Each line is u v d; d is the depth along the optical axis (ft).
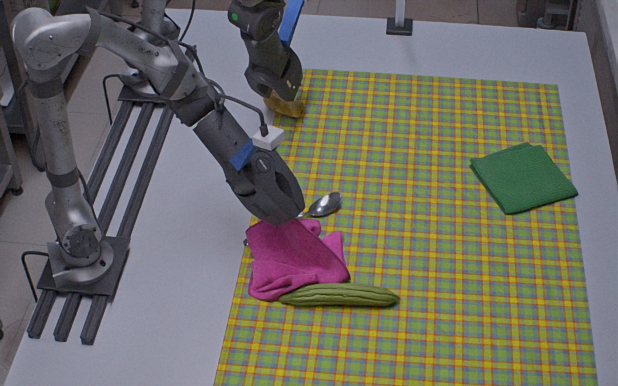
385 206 5.516
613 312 4.869
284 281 4.918
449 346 4.726
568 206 5.491
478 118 6.137
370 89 6.390
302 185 5.664
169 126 6.101
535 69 6.561
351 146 5.935
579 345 4.706
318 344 4.752
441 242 5.286
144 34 5.960
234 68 6.605
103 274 4.993
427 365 4.638
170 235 5.360
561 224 5.378
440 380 4.567
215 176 5.740
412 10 12.313
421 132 6.033
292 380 4.583
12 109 9.735
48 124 4.343
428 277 5.087
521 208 5.437
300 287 4.927
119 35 4.247
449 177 5.701
